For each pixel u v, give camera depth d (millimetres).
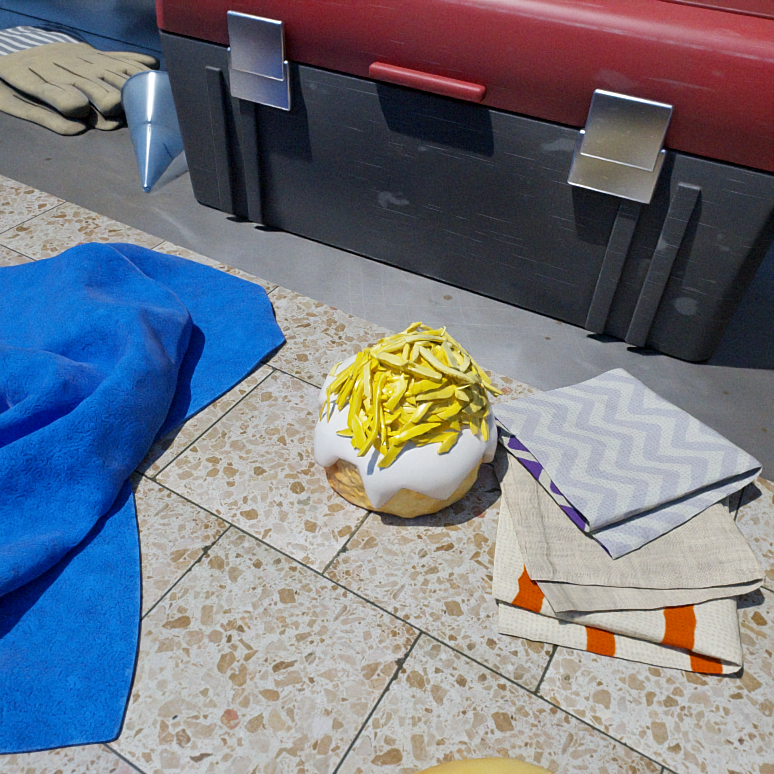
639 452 361
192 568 312
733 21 342
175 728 262
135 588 302
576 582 304
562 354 436
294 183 495
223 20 444
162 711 267
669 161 368
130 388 347
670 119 352
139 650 284
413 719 269
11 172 578
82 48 747
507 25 369
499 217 435
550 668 286
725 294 398
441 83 395
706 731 270
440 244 468
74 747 256
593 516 319
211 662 281
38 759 252
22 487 319
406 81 403
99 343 375
